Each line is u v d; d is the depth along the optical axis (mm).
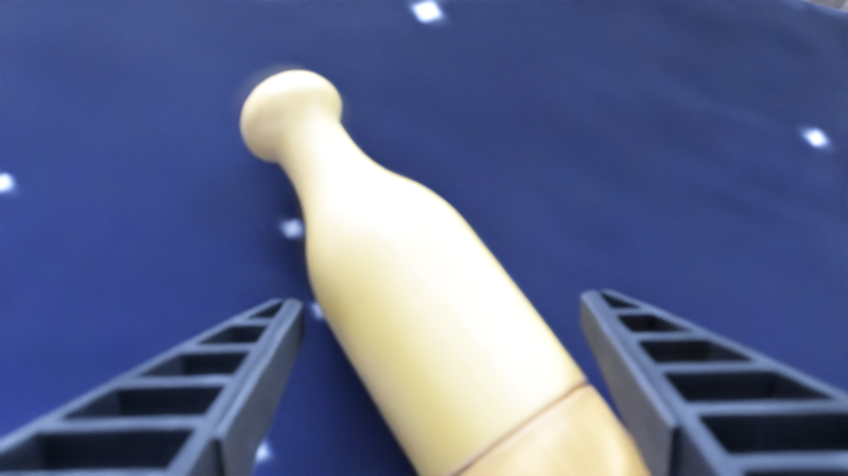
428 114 159
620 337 99
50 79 159
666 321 107
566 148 157
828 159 157
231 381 88
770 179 155
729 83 165
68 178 150
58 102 157
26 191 149
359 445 131
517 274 145
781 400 87
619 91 163
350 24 168
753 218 151
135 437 77
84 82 159
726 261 147
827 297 145
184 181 151
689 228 150
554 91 162
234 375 90
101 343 137
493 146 156
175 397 89
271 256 145
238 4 169
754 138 159
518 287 144
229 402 82
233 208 149
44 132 154
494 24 169
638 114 161
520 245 147
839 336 142
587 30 169
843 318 143
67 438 77
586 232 149
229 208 149
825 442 77
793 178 155
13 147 153
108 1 168
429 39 167
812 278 146
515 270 145
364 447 131
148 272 143
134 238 145
